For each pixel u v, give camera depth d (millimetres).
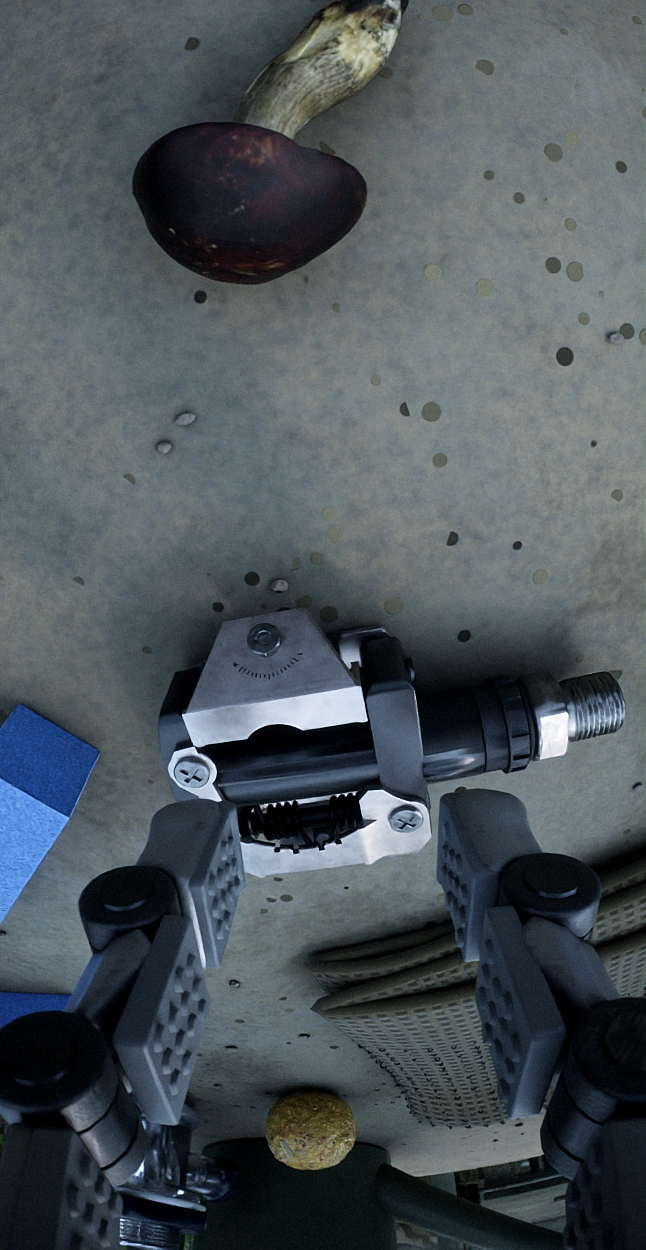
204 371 102
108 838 156
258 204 64
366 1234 237
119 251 91
